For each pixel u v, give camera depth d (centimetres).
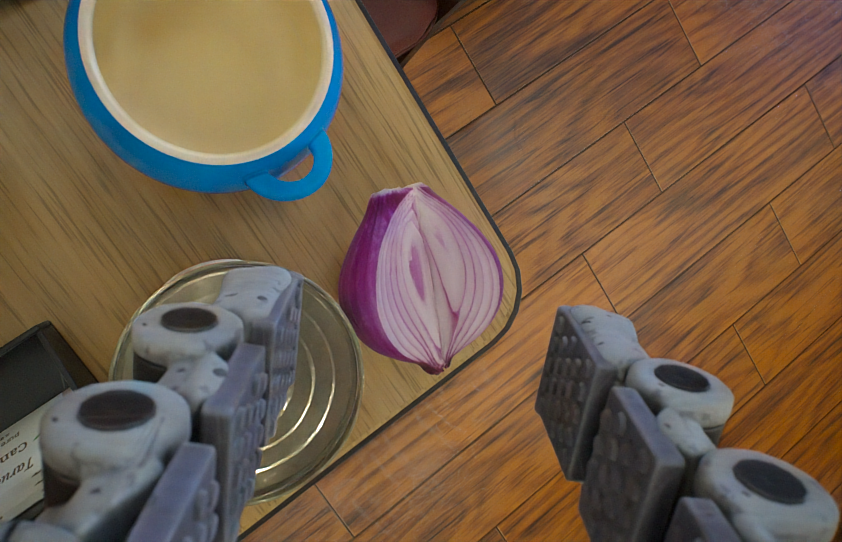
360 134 31.8
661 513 8.2
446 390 113.4
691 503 7.2
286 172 27.3
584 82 118.8
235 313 10.1
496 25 113.3
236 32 29.3
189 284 19.8
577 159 119.0
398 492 111.5
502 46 113.8
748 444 133.2
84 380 26.8
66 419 6.9
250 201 30.5
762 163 131.4
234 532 8.5
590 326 11.3
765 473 7.7
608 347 10.6
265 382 9.2
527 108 115.7
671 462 7.9
